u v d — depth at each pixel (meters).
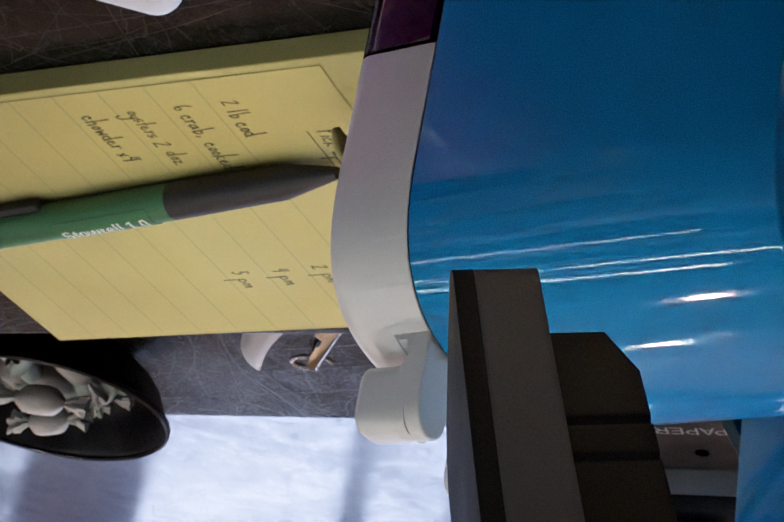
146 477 3.444
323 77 0.392
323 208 0.445
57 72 0.418
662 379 0.261
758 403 0.264
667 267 0.241
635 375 0.129
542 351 0.125
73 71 0.416
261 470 3.303
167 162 0.437
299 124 0.411
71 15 0.399
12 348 0.796
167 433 0.845
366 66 0.282
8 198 0.468
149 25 0.398
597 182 0.247
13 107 0.425
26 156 0.446
